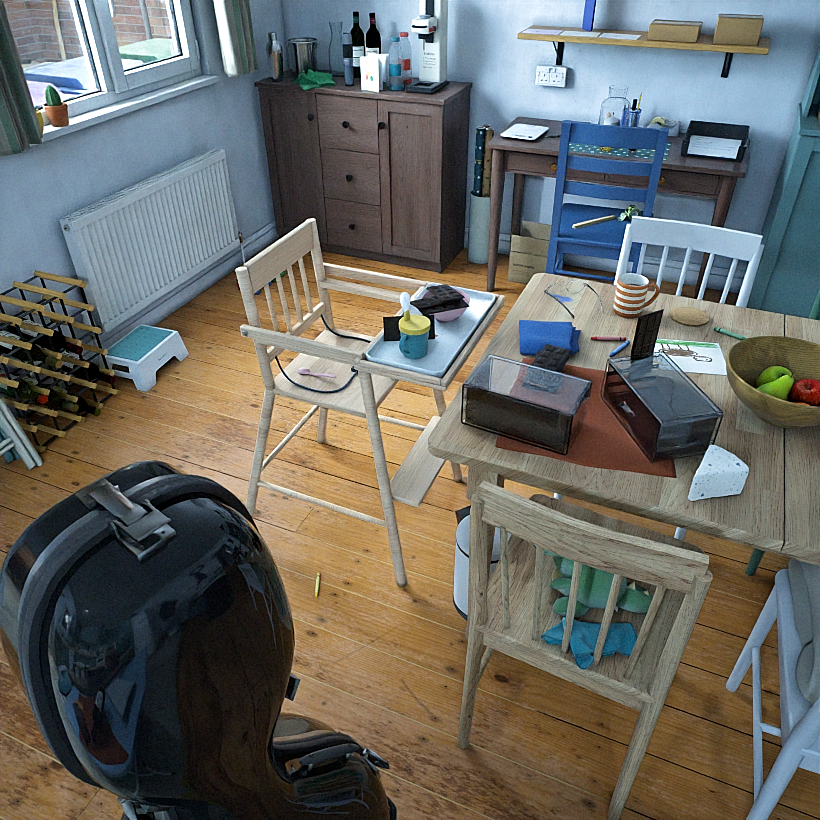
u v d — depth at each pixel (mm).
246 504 2210
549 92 3424
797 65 2967
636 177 3021
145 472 547
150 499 507
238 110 3587
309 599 2061
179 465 2546
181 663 498
